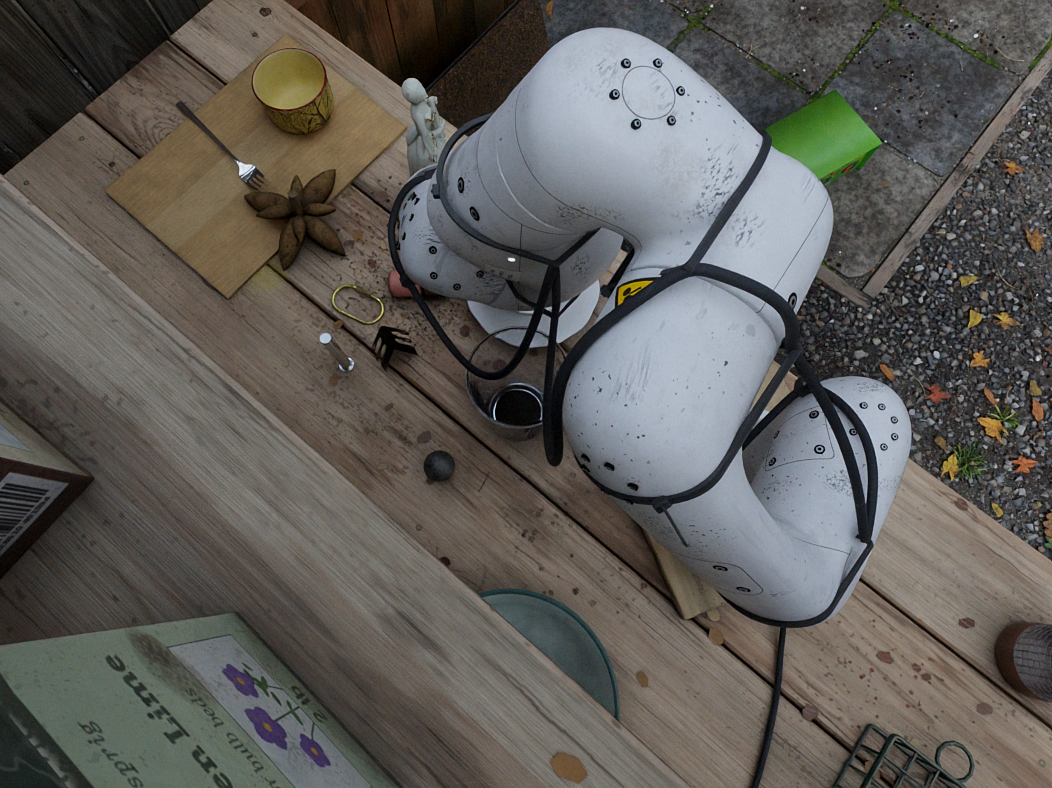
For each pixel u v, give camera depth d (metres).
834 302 1.688
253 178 0.802
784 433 0.446
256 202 0.768
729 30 1.907
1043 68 1.865
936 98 1.843
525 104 0.286
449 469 0.669
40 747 0.154
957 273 1.714
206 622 0.275
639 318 0.283
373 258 0.779
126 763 0.170
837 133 1.677
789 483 0.419
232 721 0.225
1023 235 1.740
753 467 0.519
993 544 0.689
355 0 1.391
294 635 0.309
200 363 0.345
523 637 0.311
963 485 1.565
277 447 0.333
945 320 1.677
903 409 0.429
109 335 0.349
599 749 0.296
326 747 0.266
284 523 0.323
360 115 0.825
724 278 0.269
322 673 0.305
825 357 1.652
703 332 0.275
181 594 0.315
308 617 0.311
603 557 0.687
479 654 0.307
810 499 0.408
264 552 0.319
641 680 0.655
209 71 0.857
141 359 0.346
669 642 0.664
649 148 0.272
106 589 0.315
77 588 0.315
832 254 1.718
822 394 0.318
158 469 0.330
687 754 0.638
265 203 0.763
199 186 0.799
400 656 0.307
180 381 0.343
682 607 0.658
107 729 0.175
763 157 0.287
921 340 1.663
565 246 0.400
